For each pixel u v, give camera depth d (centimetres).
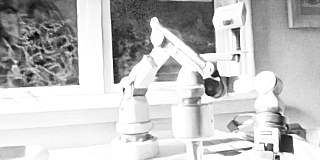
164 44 56.8
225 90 45.3
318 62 111.6
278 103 37.7
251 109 101.8
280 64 107.4
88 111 88.2
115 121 91.3
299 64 109.4
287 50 108.5
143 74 63.8
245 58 102.9
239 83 43.8
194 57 46.7
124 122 66.2
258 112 39.2
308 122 108.8
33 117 84.3
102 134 90.0
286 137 35.9
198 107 40.8
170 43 55.5
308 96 109.5
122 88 66.7
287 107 107.0
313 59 111.1
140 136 66.2
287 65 108.1
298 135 83.4
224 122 100.4
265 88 39.4
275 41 107.5
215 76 44.8
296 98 108.2
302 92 109.0
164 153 68.8
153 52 64.1
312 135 69.5
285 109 106.7
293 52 109.1
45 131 86.0
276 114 37.6
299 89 108.7
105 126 90.4
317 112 110.1
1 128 82.1
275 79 38.9
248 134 81.7
